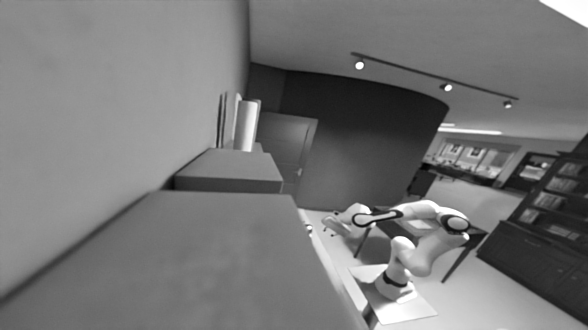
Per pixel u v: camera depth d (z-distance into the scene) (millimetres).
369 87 2492
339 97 2530
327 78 2456
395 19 1116
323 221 1081
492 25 1045
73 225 141
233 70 905
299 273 146
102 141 157
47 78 109
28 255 113
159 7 211
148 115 221
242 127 699
